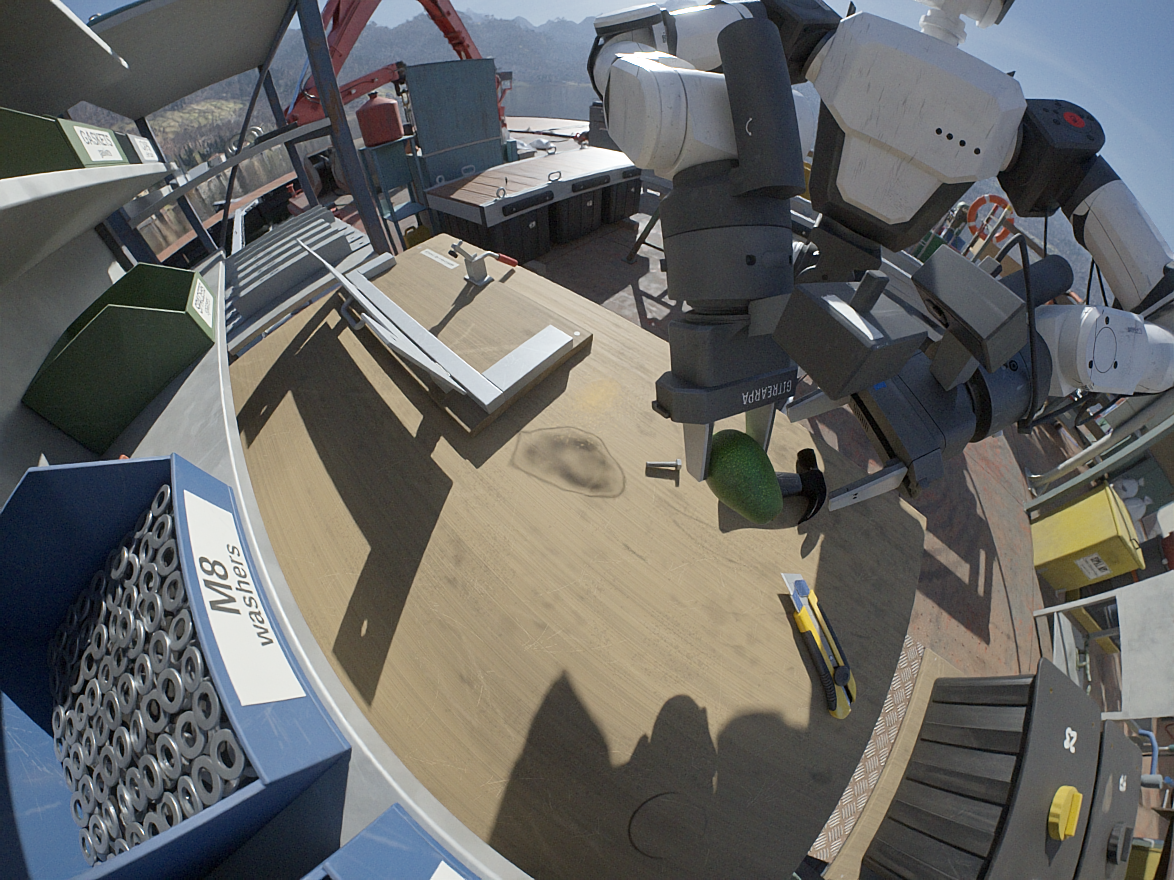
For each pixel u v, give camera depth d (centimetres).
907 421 16.5
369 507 34.7
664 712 24.4
